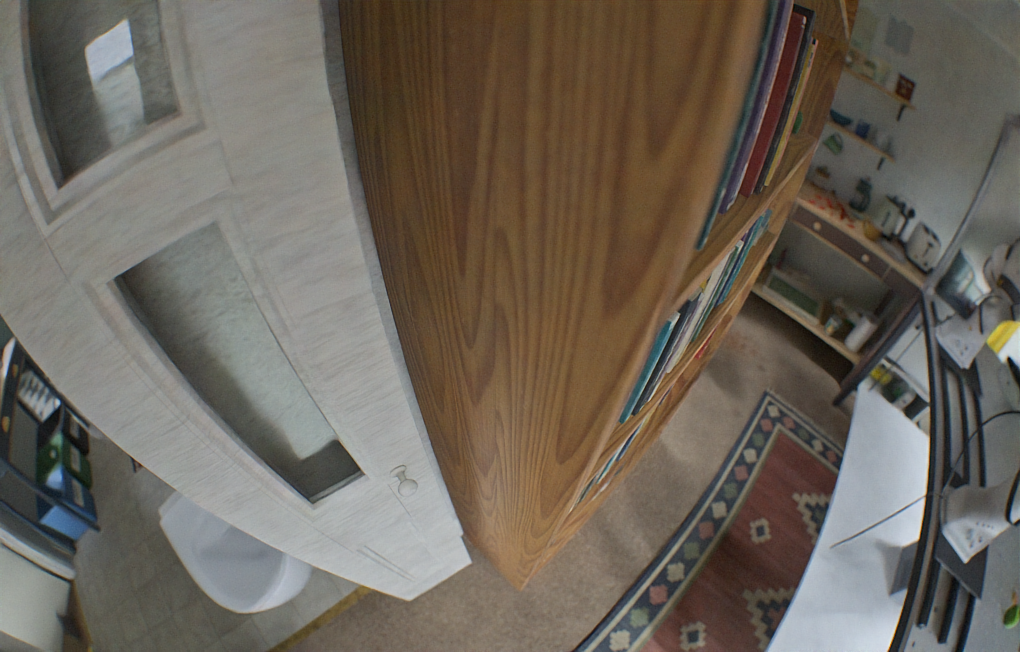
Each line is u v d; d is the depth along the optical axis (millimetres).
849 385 1611
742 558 1229
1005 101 517
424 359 453
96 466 1165
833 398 1775
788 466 1501
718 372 1883
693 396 1776
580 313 205
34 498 681
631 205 147
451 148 209
